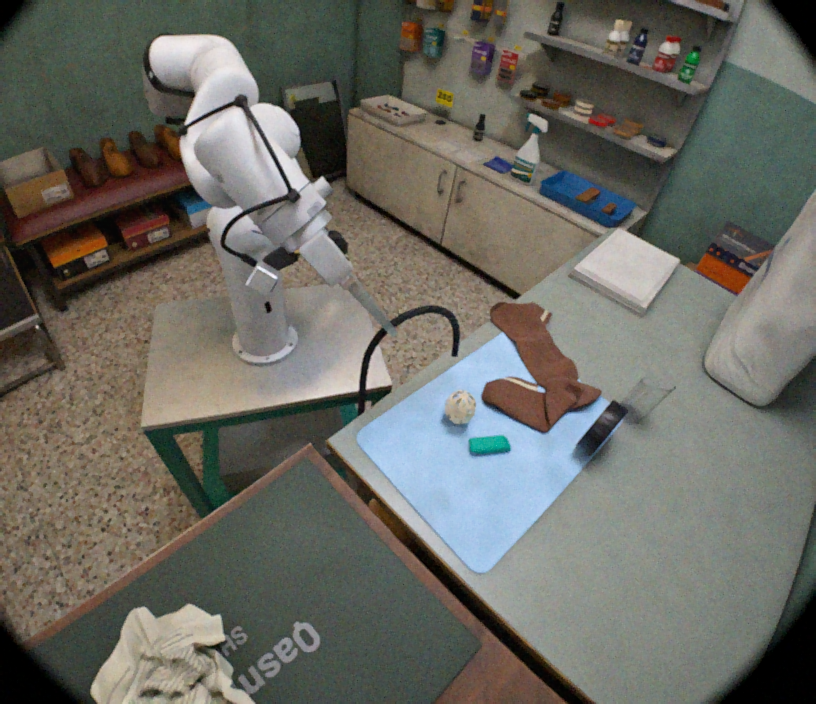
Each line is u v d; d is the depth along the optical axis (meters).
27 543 1.079
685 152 1.547
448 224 2.086
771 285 0.609
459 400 0.622
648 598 0.469
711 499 0.566
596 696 0.394
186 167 0.494
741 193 1.468
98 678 0.336
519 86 1.882
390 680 0.394
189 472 0.859
